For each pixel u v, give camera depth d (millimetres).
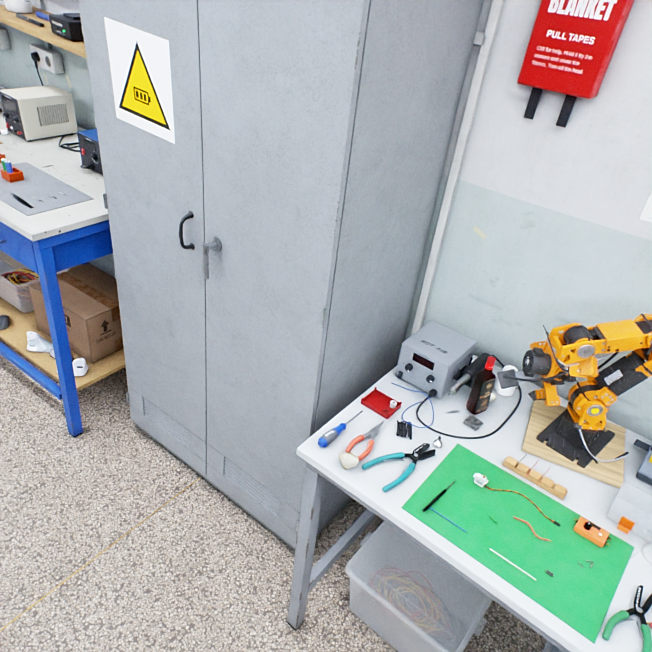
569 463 1554
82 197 2194
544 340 1769
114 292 2598
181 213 1754
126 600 1957
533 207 1637
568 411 1615
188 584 2014
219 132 1526
